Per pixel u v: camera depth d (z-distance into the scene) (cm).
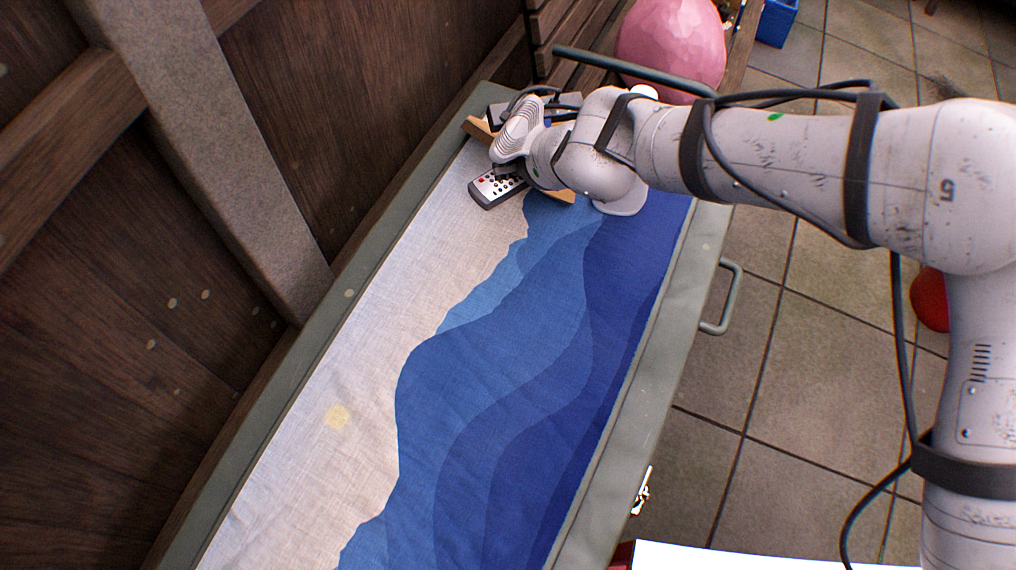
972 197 21.0
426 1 93.4
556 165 51.5
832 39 205.3
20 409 45.6
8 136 35.2
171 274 62.5
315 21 69.4
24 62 35.4
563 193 84.6
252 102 64.7
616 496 65.7
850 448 123.5
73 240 47.2
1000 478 22.5
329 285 92.0
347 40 77.3
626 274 79.9
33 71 36.4
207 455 80.9
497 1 119.6
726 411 129.6
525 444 67.9
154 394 66.2
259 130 68.1
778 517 116.2
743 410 129.6
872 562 108.8
